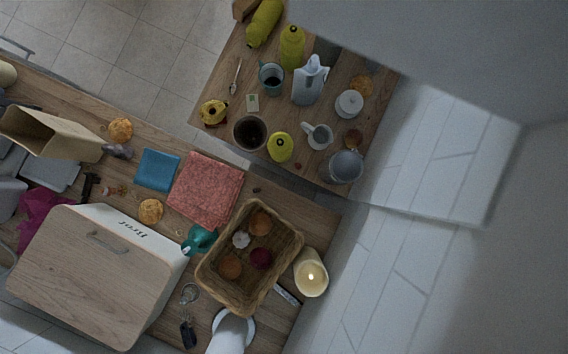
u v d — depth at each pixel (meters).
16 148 0.788
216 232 0.782
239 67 0.824
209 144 1.730
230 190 0.786
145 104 1.748
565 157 0.223
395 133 0.641
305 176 0.806
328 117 0.818
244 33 0.837
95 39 1.778
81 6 1.793
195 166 0.788
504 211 0.253
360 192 0.708
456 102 0.417
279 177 1.716
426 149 0.445
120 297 0.633
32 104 0.820
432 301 0.288
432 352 0.260
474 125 0.345
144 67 1.765
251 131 0.808
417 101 0.591
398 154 0.561
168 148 0.811
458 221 0.293
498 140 0.291
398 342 0.311
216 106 0.776
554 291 0.188
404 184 0.468
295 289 0.783
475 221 0.270
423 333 0.281
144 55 1.771
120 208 0.798
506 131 0.285
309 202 0.800
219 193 0.784
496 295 0.225
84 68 1.764
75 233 0.643
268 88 0.735
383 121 0.802
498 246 0.242
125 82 1.758
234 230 0.766
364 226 0.587
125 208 0.798
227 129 0.815
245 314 0.665
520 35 0.178
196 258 0.788
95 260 0.639
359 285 0.478
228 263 0.724
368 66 0.830
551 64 0.189
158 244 0.714
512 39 0.183
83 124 0.816
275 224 0.788
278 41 0.835
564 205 0.207
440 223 0.334
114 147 0.723
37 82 0.825
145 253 0.640
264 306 0.779
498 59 0.203
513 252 0.227
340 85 0.825
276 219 0.792
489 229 0.260
